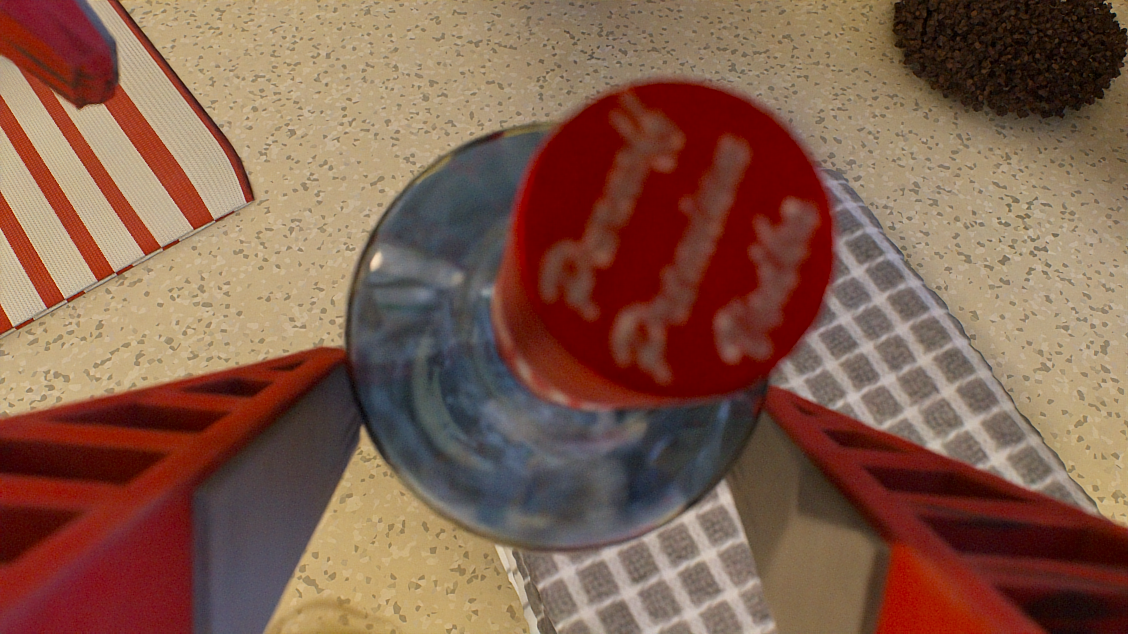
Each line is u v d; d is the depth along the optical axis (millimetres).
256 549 67
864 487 67
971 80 391
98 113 400
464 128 400
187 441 63
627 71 418
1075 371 340
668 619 230
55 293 352
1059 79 398
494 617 294
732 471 100
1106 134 400
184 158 387
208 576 58
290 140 396
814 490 71
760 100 409
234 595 63
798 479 75
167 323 349
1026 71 392
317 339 346
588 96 410
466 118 403
